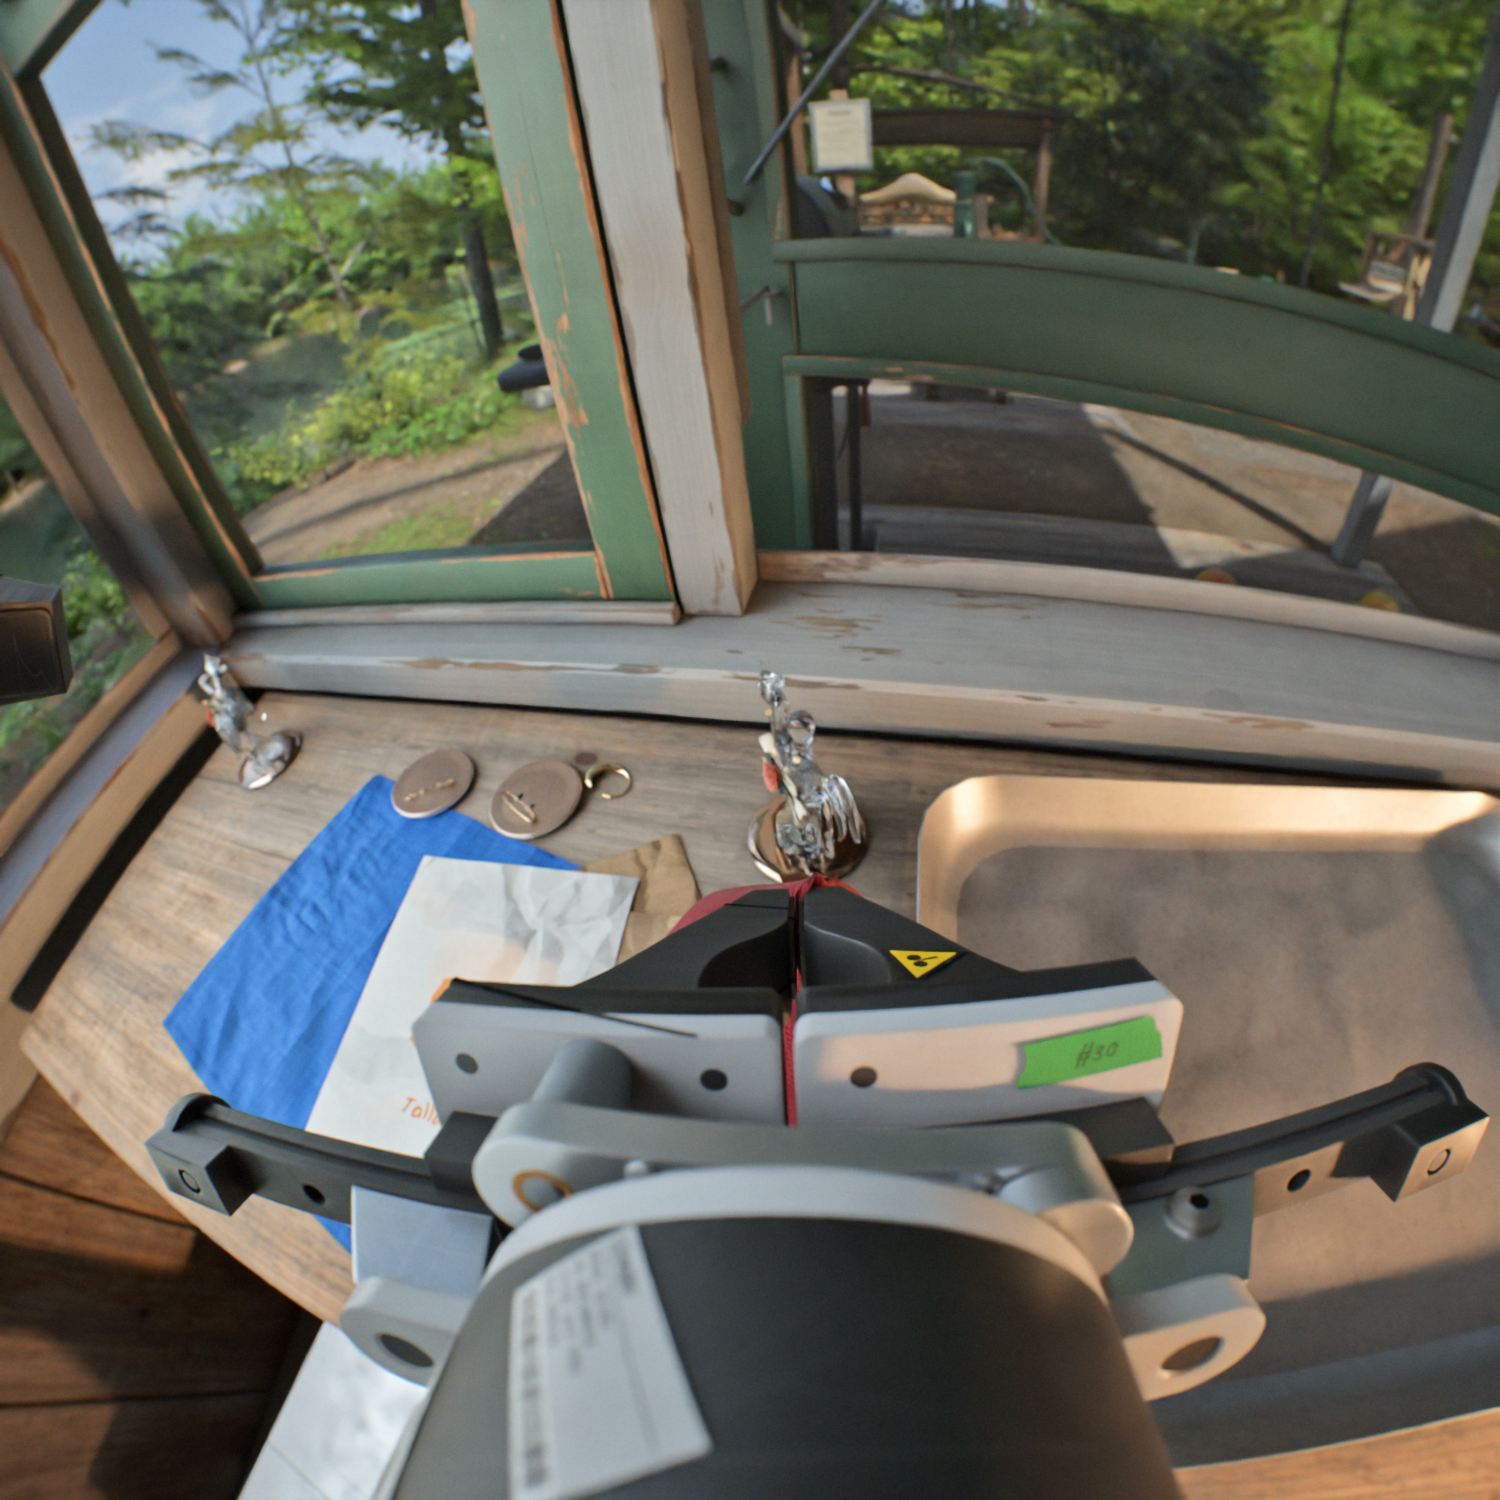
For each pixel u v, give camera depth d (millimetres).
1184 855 283
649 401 293
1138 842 291
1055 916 273
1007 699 316
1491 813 235
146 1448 301
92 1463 248
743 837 327
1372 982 215
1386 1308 125
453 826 351
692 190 227
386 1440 277
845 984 107
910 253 386
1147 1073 58
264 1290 511
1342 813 264
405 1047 255
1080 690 311
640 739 386
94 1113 225
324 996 278
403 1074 246
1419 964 213
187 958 298
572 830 342
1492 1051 173
